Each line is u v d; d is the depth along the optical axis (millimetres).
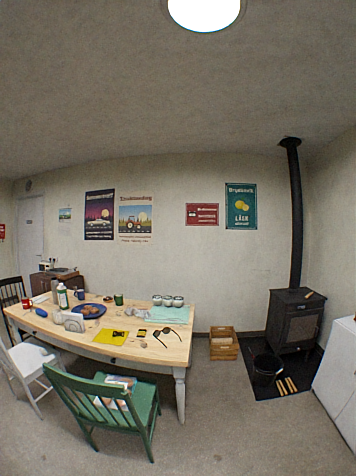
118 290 2206
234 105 1165
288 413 787
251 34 492
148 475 344
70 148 1702
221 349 1717
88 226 2224
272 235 2083
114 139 1678
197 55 685
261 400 998
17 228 2387
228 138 1732
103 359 836
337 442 340
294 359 1466
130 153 2087
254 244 2098
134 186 2179
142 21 418
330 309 1472
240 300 2113
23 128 1034
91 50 533
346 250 1333
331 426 503
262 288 2095
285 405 880
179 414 804
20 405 510
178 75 858
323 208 1733
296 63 618
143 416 581
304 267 2058
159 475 355
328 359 880
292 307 1373
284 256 2075
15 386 662
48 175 2274
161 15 396
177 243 2153
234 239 2112
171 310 1414
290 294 1567
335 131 1208
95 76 753
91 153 1943
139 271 2185
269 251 2087
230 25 429
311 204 1995
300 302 1353
